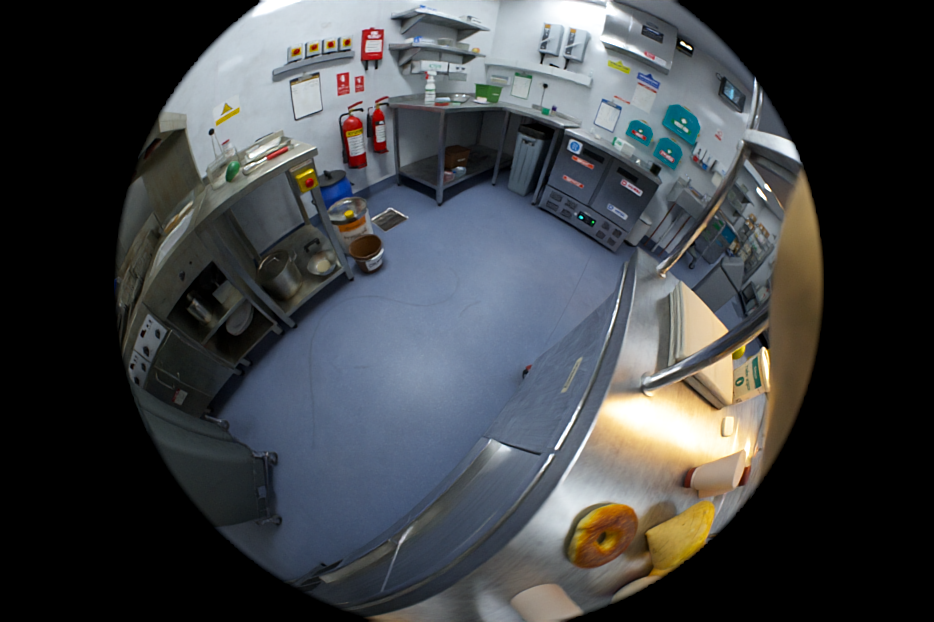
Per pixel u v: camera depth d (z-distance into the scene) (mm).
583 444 172
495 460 419
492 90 1528
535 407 499
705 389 185
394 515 557
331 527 406
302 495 482
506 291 1404
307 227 1356
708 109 576
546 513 123
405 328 1172
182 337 317
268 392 779
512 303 1354
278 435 654
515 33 1208
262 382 799
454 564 94
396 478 692
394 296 1285
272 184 1018
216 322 532
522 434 425
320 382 905
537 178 2171
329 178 1225
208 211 347
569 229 1937
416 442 821
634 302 301
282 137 703
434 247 1567
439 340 1156
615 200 1490
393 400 930
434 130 1975
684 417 177
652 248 1983
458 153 1824
